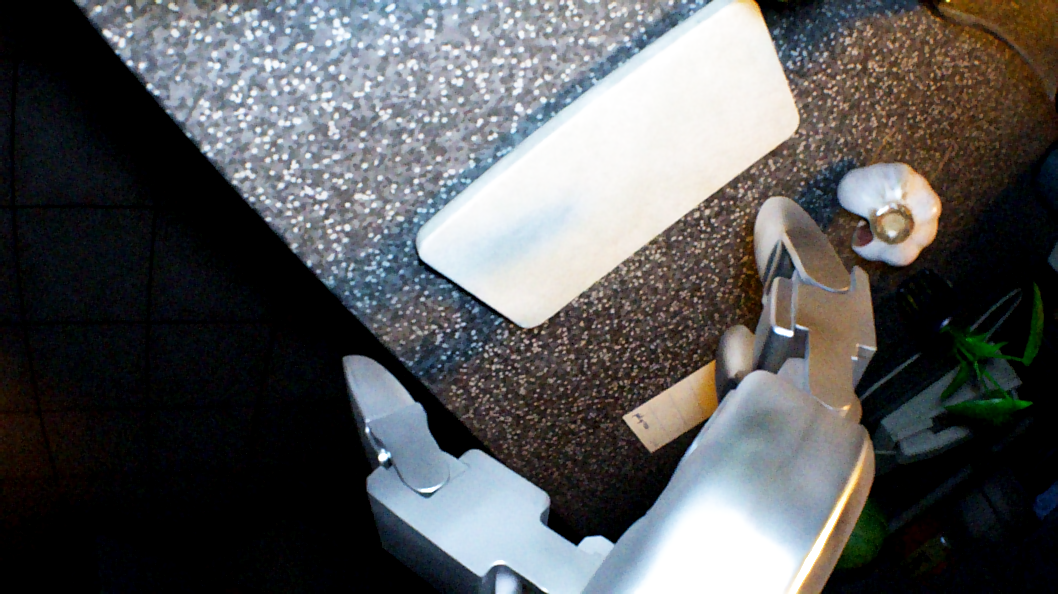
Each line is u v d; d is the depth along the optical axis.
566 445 0.419
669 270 0.316
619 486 0.517
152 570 1.678
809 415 0.124
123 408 1.365
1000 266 0.529
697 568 0.108
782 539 0.108
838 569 0.765
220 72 0.152
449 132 0.205
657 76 0.202
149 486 1.632
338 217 0.213
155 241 1.084
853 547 0.713
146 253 1.093
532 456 0.412
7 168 0.793
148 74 0.141
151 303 1.188
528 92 0.204
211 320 1.304
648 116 0.215
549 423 0.387
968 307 0.413
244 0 0.139
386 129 0.193
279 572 1.793
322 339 1.507
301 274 1.326
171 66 0.143
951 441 0.687
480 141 0.213
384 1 0.158
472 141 0.211
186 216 1.080
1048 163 0.387
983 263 0.500
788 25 0.217
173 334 1.279
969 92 0.291
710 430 0.127
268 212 0.198
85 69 0.758
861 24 0.227
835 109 0.266
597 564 0.133
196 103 0.156
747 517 0.111
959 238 0.434
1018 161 0.380
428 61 0.180
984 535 2.356
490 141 0.214
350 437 1.868
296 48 0.158
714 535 0.110
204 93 0.155
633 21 0.195
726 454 0.119
